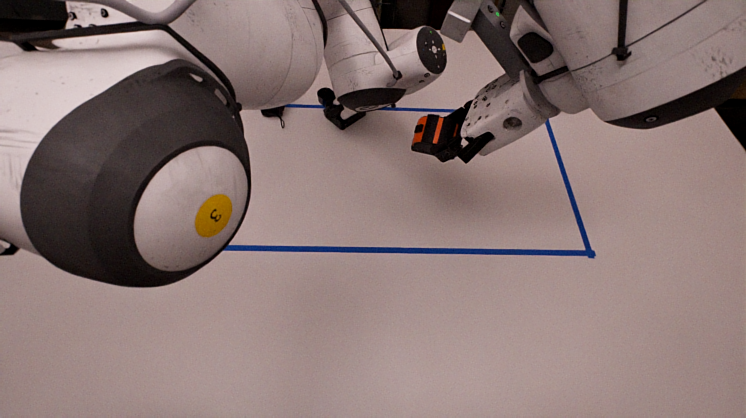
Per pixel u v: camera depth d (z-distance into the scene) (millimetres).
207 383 502
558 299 575
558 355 527
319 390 499
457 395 497
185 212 150
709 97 203
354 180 705
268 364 517
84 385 499
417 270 600
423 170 721
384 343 534
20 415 478
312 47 289
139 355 522
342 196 684
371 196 684
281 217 656
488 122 392
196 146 153
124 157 131
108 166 128
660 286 588
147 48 178
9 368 510
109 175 129
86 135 130
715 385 507
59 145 128
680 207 677
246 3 217
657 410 489
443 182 705
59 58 161
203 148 156
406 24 2448
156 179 139
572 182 708
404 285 585
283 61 257
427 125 492
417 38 466
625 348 534
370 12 466
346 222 651
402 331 544
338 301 569
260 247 621
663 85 203
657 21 191
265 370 512
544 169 726
